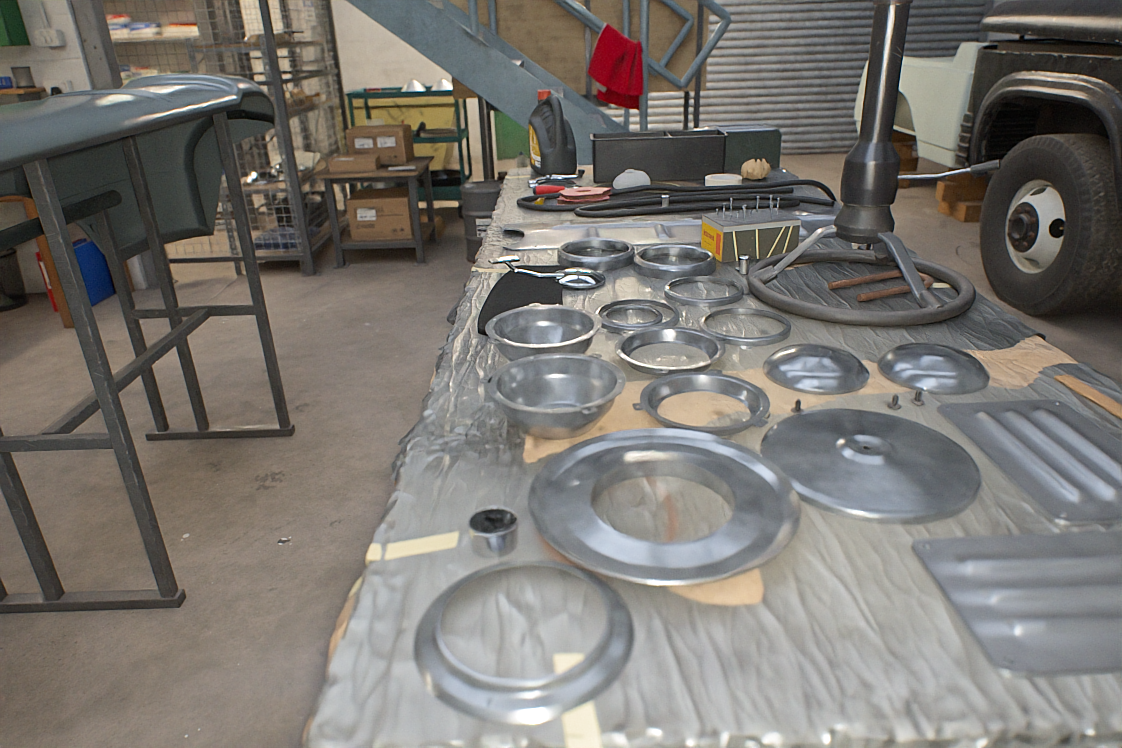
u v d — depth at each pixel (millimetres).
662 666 613
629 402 1042
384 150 4505
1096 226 3021
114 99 1762
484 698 579
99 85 3811
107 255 2365
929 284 1422
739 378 1052
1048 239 3290
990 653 608
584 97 5271
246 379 3080
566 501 797
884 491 801
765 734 551
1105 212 3013
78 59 3745
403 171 4283
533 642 641
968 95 4517
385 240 4503
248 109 2604
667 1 4844
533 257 1707
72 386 3070
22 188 2052
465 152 7755
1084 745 550
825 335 1236
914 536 754
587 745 548
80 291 1533
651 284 1506
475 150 7748
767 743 549
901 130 5628
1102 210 3014
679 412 1011
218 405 2870
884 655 616
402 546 765
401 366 3150
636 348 1208
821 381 1043
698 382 1067
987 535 752
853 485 813
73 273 1513
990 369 1102
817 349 1096
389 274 4347
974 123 3779
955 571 699
